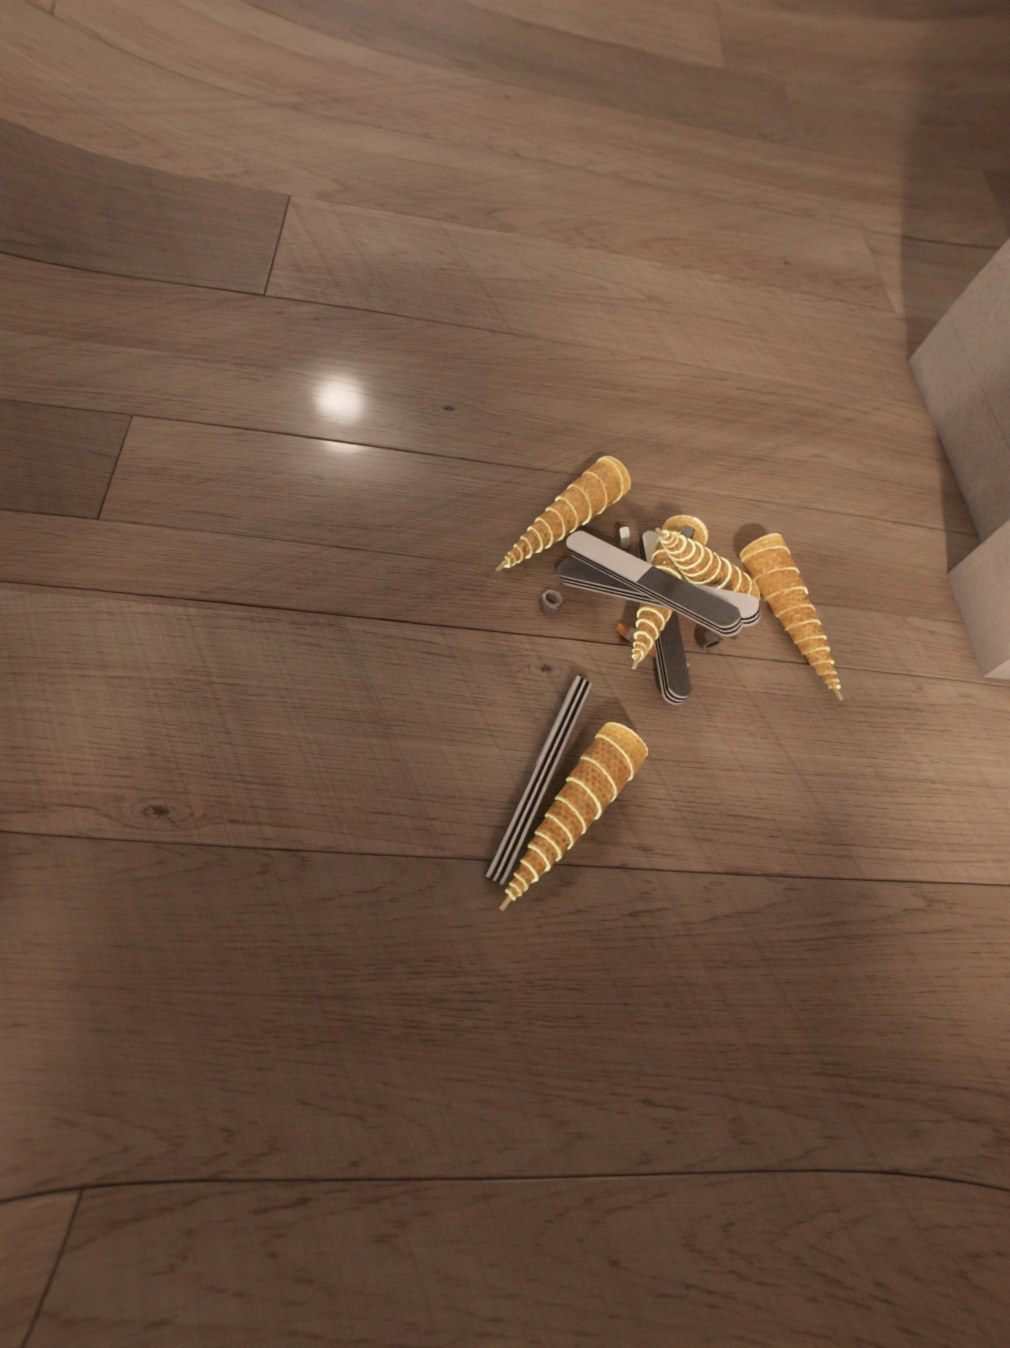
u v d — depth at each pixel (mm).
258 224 822
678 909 540
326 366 734
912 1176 485
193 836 504
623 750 548
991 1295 468
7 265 723
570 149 1027
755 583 656
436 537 659
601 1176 453
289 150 903
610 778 540
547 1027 487
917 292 1019
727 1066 495
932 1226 474
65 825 492
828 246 1032
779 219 1042
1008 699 694
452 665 602
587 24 1213
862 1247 461
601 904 532
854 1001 531
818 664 652
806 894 564
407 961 491
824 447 816
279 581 609
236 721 547
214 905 485
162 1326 389
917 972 550
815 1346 436
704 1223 449
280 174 876
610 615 654
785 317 924
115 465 635
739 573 629
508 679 605
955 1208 482
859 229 1072
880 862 588
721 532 725
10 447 623
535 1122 460
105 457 635
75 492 613
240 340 730
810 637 652
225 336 729
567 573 644
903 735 651
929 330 977
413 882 515
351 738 557
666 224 977
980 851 610
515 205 932
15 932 456
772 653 667
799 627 658
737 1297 437
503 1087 466
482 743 574
